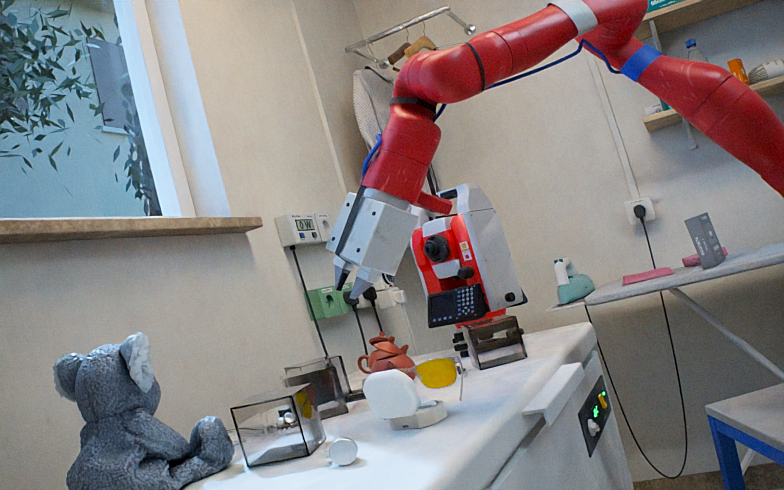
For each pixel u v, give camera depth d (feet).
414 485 1.710
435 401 2.546
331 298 5.619
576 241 7.380
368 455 2.168
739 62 6.107
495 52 2.633
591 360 4.023
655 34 6.417
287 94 6.190
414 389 2.348
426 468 1.845
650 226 7.022
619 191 7.135
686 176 6.821
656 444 7.148
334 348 5.697
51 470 3.067
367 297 6.096
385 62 8.193
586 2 2.806
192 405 4.052
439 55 2.517
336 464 2.147
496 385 2.875
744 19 6.424
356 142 7.247
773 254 5.247
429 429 2.338
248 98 5.578
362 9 8.289
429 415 2.399
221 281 4.635
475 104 7.758
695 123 2.899
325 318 5.450
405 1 8.030
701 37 6.628
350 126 7.225
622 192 7.122
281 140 5.871
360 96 6.574
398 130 2.584
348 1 8.207
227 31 5.560
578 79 7.224
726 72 2.793
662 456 7.127
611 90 7.081
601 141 7.175
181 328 4.160
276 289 5.192
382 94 7.158
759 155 2.827
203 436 2.428
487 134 7.726
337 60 7.407
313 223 5.672
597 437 3.573
